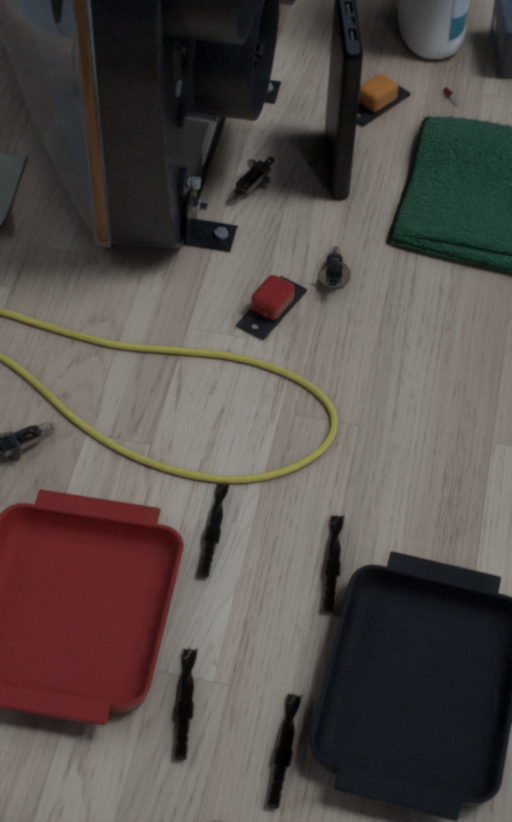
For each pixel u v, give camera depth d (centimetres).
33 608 85.9
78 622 85.4
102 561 88.0
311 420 95.5
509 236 104.9
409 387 97.4
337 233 106.4
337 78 102.2
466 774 79.8
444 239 104.6
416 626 85.5
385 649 84.6
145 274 103.6
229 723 81.9
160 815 78.5
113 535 88.7
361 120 113.8
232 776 79.9
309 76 117.6
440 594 86.1
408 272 104.1
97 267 104.0
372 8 123.4
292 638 85.4
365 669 83.7
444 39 117.1
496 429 95.3
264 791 79.4
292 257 104.8
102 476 92.5
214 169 110.6
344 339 100.0
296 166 110.9
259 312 100.2
